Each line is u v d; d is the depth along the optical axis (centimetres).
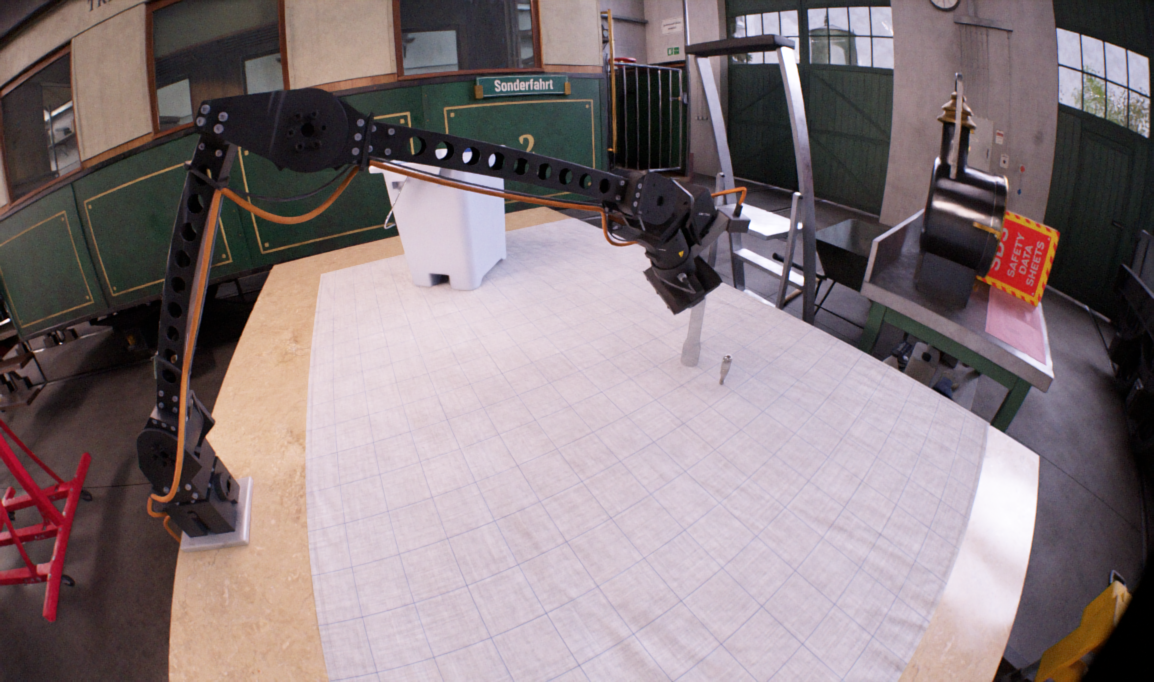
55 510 51.2
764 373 58.9
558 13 206.0
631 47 754.9
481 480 45.3
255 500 38.6
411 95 191.0
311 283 109.6
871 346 83.2
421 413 57.4
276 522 36.1
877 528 27.2
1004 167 201.3
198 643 17.3
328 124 26.3
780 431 46.4
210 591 24.1
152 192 140.3
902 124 332.1
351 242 204.5
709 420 51.3
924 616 14.1
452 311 88.6
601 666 22.5
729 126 659.1
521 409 57.7
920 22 251.0
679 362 65.2
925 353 100.8
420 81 189.4
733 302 83.0
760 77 559.3
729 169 137.6
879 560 23.4
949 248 59.3
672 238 49.1
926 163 313.1
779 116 549.7
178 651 15.0
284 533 34.8
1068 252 133.7
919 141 314.8
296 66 158.5
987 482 22.8
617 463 46.4
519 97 216.6
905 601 17.2
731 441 46.8
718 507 37.5
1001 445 26.0
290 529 35.6
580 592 30.4
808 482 37.1
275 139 24.6
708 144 692.2
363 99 180.8
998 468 23.3
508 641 25.6
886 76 346.5
